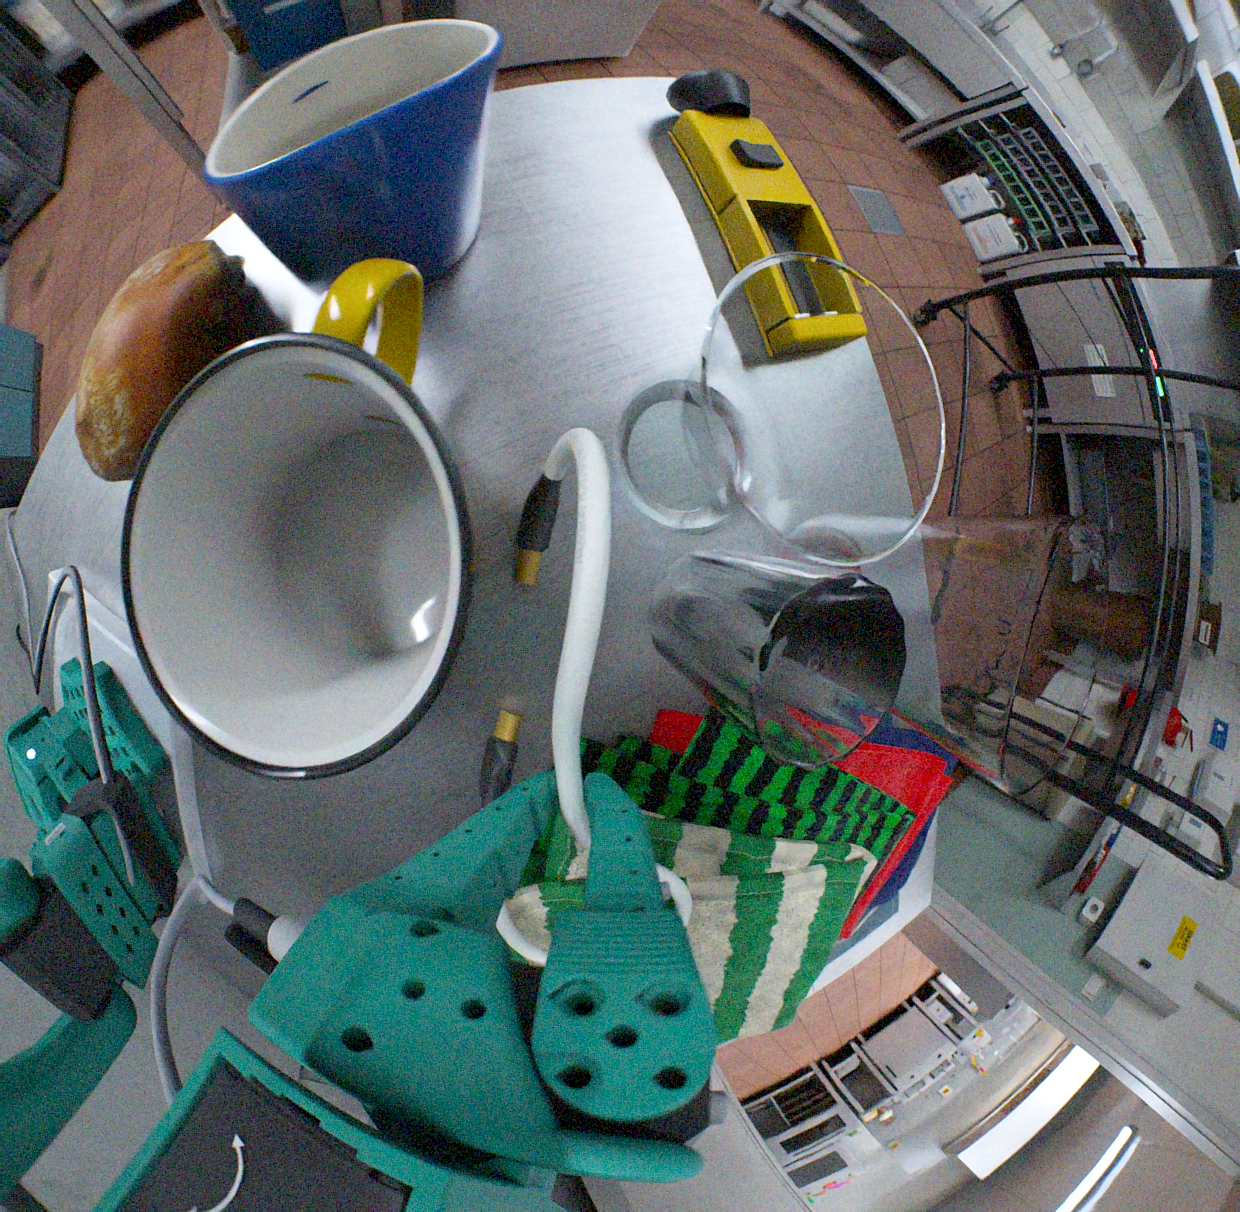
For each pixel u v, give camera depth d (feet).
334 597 0.423
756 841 0.525
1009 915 2.872
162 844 0.238
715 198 0.420
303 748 0.238
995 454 4.092
